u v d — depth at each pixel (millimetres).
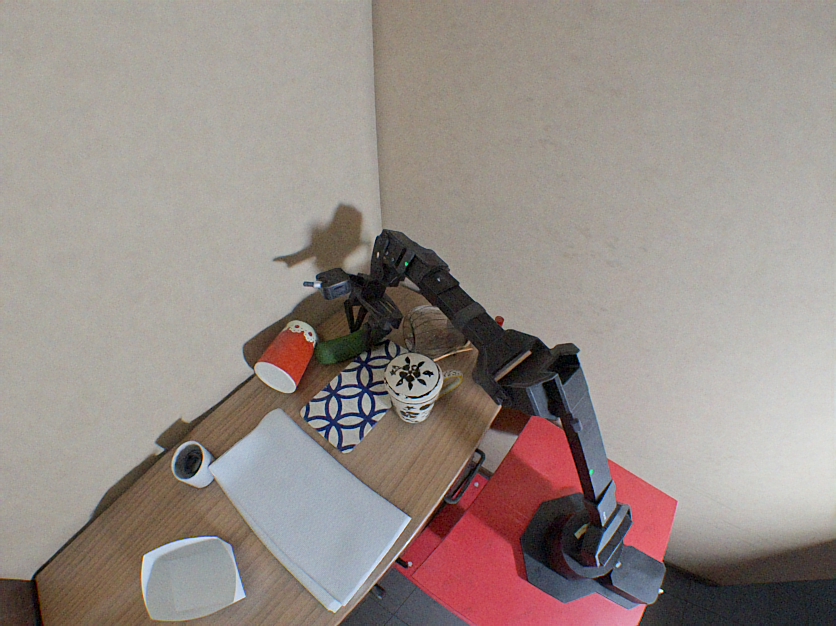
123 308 274
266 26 243
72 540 224
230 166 328
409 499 374
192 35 183
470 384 520
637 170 292
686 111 203
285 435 421
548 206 412
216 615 218
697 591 591
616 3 170
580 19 209
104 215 211
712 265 280
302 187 449
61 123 125
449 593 351
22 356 158
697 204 258
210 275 379
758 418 300
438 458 421
